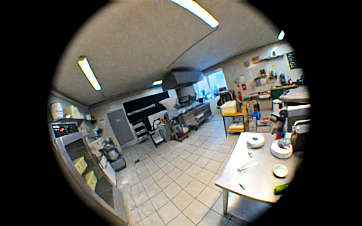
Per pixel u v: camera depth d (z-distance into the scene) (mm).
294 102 607
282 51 1401
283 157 287
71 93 1246
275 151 350
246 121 2225
